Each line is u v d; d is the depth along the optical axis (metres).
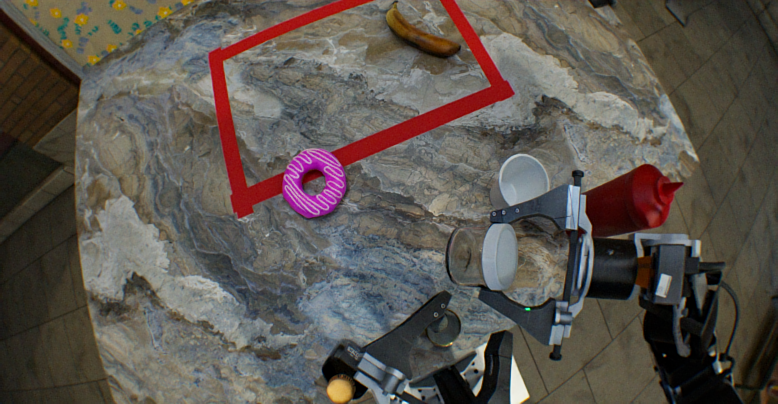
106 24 0.530
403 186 0.497
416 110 0.540
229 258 0.455
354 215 0.482
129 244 0.452
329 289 0.445
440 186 0.498
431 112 0.539
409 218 0.481
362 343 0.419
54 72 0.753
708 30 1.739
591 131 0.531
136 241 0.455
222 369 0.394
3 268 1.025
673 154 0.517
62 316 1.011
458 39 0.591
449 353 0.414
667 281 0.152
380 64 0.570
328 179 0.469
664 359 0.225
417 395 0.638
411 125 0.531
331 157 0.480
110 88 0.562
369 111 0.539
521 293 0.441
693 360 0.180
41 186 1.099
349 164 0.508
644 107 0.552
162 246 0.455
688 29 1.708
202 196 0.487
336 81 0.558
